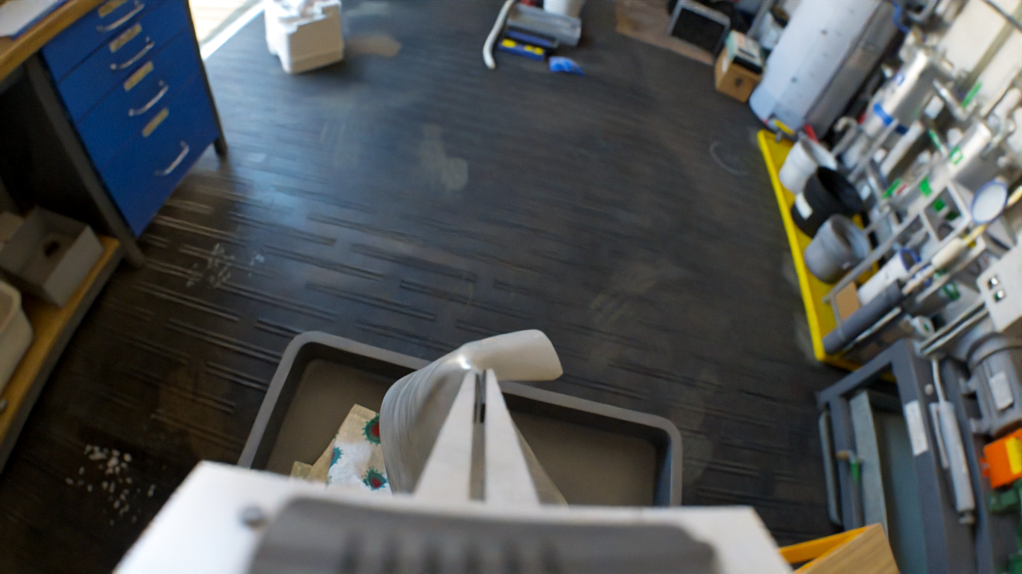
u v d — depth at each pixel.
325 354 0.524
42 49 0.760
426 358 1.437
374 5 2.681
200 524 0.081
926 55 1.525
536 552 0.063
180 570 0.069
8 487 0.940
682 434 1.433
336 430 0.498
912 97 1.644
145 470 1.090
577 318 1.609
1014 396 0.901
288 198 1.692
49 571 0.865
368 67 2.254
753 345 1.678
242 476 0.097
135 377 1.222
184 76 1.344
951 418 1.022
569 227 1.839
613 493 0.509
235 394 1.265
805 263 1.976
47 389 1.127
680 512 0.103
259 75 2.106
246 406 1.253
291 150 1.836
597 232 1.851
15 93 0.864
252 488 0.094
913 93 1.630
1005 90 1.245
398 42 2.438
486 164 1.963
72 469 1.031
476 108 2.179
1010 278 0.834
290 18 1.967
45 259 1.180
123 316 1.316
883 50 2.229
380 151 1.907
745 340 1.685
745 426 1.482
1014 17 1.189
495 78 2.361
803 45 2.220
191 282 1.431
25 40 0.681
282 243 1.577
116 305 1.330
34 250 1.182
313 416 0.501
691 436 1.433
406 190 1.806
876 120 1.851
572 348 1.541
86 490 1.014
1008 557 0.797
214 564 0.073
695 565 0.061
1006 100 1.329
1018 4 1.150
